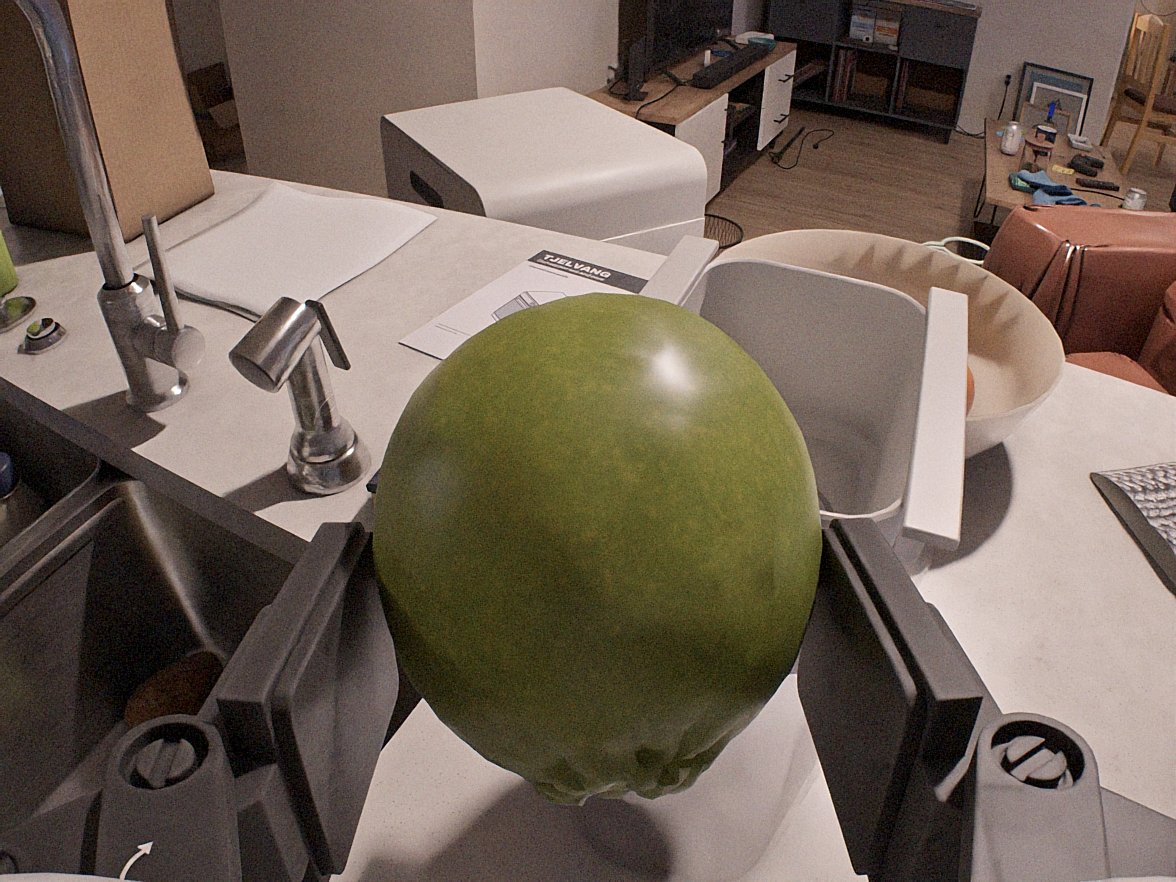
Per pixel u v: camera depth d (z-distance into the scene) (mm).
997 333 583
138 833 59
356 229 840
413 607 90
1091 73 3749
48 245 878
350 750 93
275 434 568
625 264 779
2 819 521
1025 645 411
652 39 2624
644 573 80
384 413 587
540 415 87
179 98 870
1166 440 557
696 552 82
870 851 80
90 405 601
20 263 841
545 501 82
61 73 435
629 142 1203
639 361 90
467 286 745
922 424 211
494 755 90
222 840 59
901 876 75
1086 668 395
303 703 78
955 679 72
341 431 514
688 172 1168
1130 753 350
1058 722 68
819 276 291
